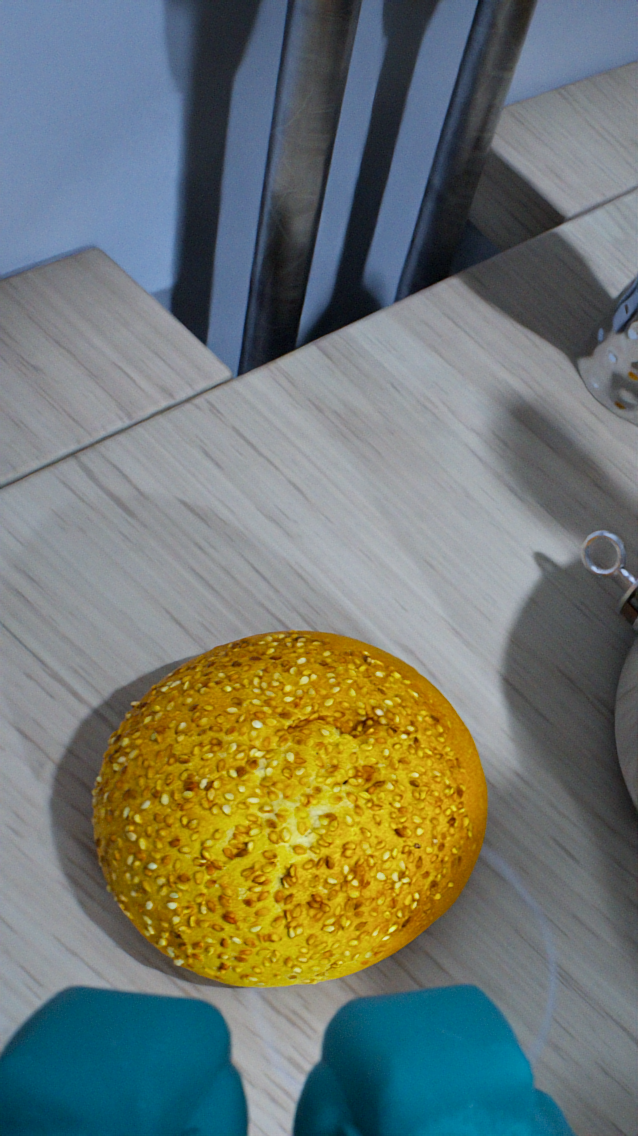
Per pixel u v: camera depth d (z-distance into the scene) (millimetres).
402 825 198
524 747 256
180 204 291
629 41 411
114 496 244
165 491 249
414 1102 84
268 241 281
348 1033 89
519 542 284
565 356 325
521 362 316
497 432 299
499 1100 88
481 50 290
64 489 239
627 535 301
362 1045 87
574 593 283
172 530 245
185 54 255
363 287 395
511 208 369
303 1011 208
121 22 235
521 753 255
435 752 210
